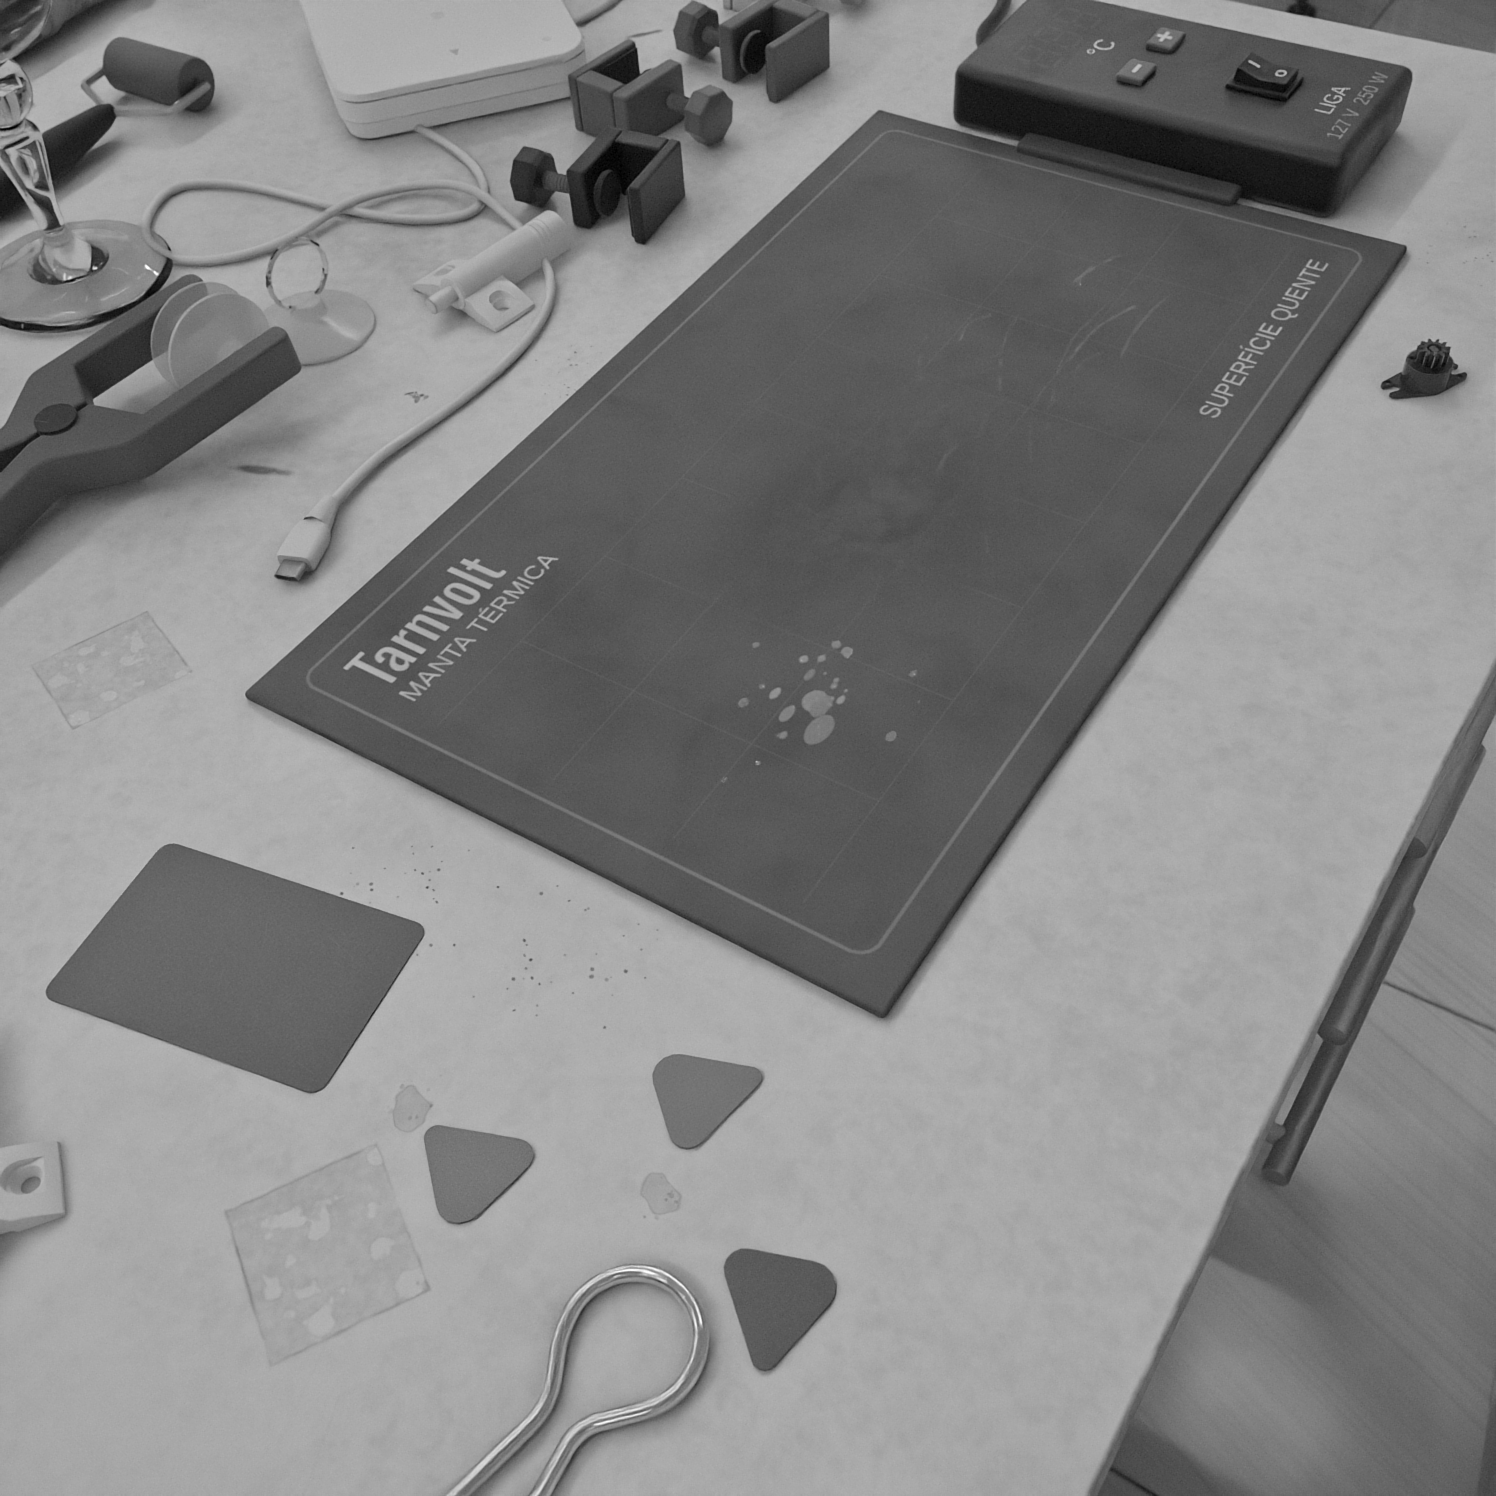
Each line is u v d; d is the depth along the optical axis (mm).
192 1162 405
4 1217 392
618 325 618
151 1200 399
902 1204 387
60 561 548
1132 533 525
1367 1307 1174
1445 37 2283
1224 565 519
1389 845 446
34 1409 369
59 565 547
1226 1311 1177
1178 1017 416
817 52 718
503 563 532
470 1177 397
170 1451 361
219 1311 380
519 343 608
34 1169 404
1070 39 681
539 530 541
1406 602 504
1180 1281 373
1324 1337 1162
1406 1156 1245
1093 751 473
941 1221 384
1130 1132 396
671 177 654
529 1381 366
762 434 567
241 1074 419
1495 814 1443
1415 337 586
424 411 590
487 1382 366
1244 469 542
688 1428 358
